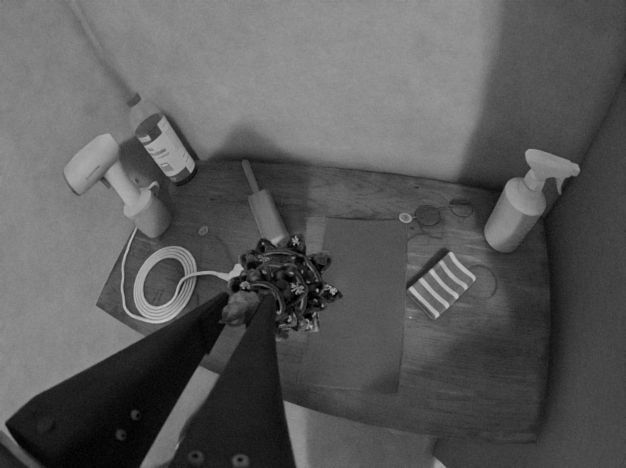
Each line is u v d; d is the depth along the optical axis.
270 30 0.382
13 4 0.200
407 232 0.494
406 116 0.460
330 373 0.393
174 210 0.647
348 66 0.409
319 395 0.382
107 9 0.358
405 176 0.561
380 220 0.514
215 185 0.659
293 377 0.404
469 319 0.392
